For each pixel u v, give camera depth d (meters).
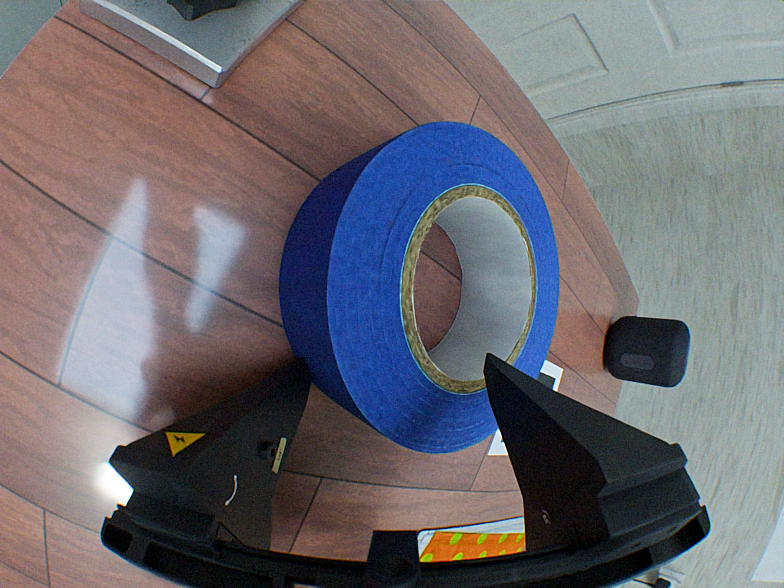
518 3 0.625
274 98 0.128
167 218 0.107
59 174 0.078
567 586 0.052
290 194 0.136
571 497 0.065
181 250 0.111
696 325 0.692
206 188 0.115
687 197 0.826
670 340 0.283
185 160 0.109
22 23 0.212
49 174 0.076
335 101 0.145
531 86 0.884
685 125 0.679
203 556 0.058
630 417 0.751
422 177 0.115
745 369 0.523
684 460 0.052
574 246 0.291
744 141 0.561
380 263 0.106
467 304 0.191
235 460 0.076
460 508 0.211
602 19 0.550
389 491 0.172
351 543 0.158
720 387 0.569
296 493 0.139
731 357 0.571
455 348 0.176
